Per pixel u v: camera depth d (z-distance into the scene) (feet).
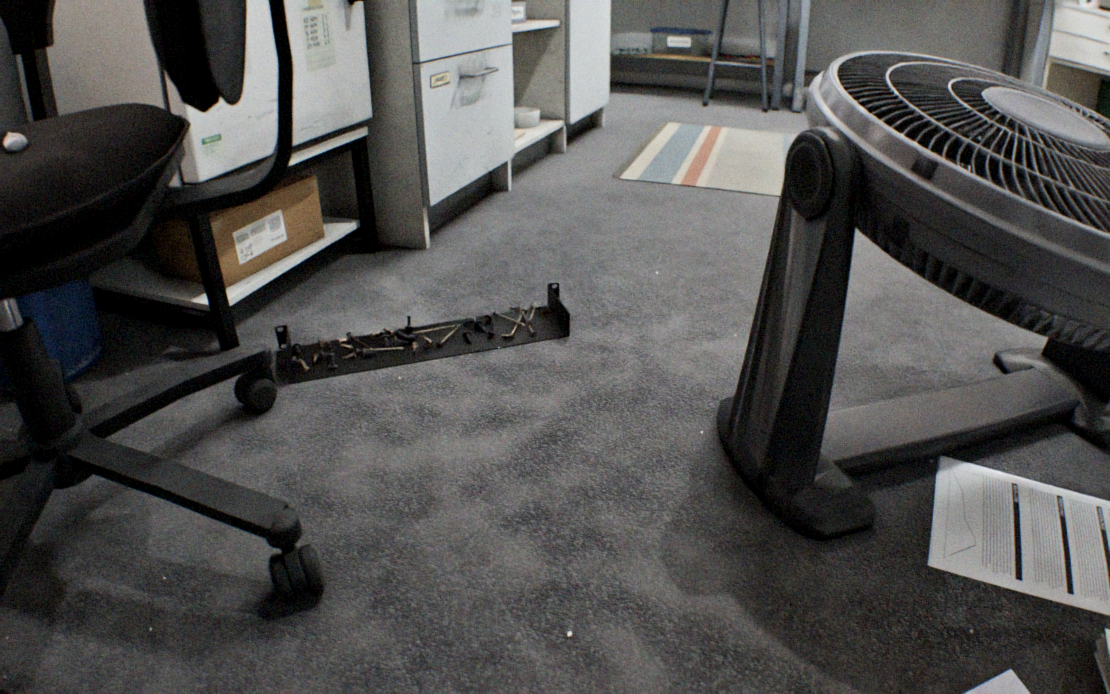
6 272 1.154
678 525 2.288
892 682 1.662
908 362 3.228
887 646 1.776
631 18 11.665
